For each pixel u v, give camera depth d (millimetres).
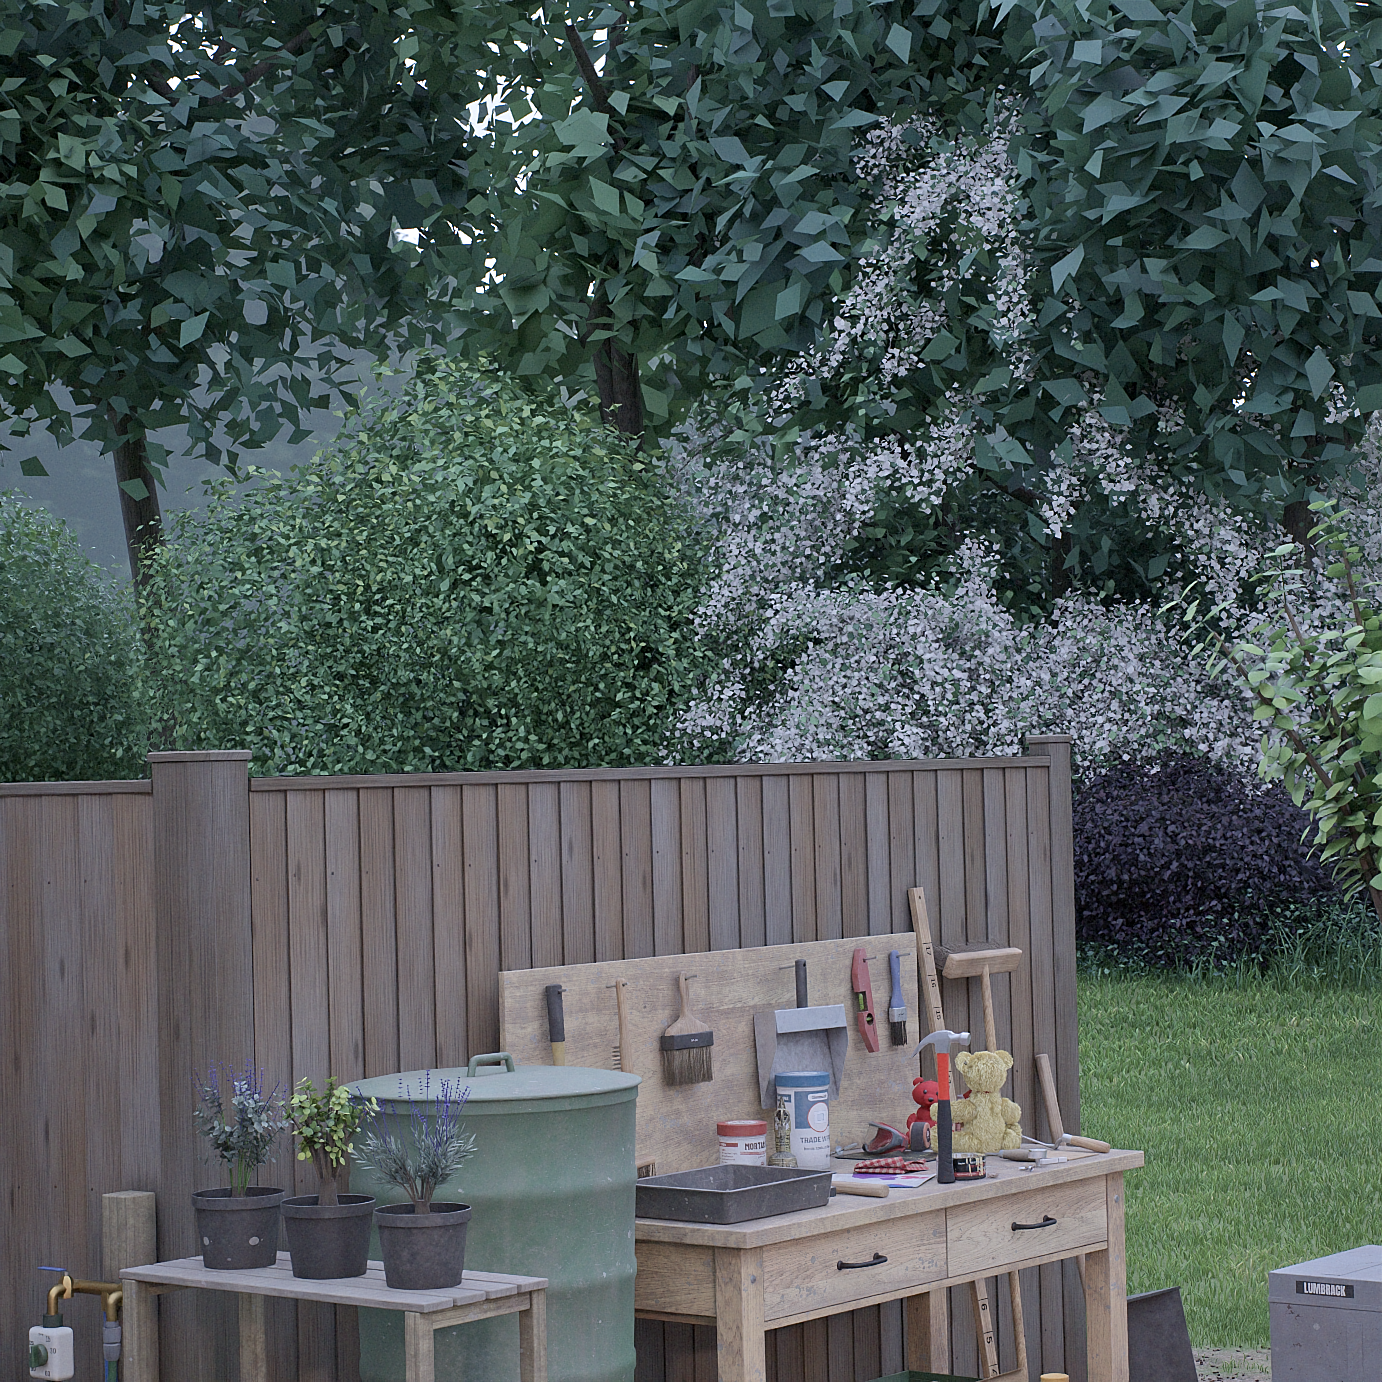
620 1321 6455
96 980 6701
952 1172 7348
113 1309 6417
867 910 8263
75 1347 6740
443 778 7087
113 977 6673
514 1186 6302
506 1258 6301
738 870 7867
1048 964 8881
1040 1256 7583
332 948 6825
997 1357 8636
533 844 7309
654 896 7622
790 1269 6862
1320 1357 7836
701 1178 7146
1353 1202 13167
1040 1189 7587
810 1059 7842
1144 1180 14208
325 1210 5914
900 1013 8154
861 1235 7055
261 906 6676
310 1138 5997
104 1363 6684
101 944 6693
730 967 7690
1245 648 4572
